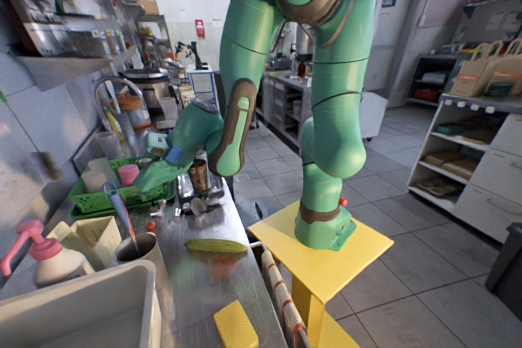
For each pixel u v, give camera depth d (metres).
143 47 5.050
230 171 0.613
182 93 1.935
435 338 1.286
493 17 3.894
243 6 0.472
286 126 3.380
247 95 0.528
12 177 0.773
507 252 1.370
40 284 0.483
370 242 0.770
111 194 0.464
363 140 3.453
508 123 1.542
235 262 0.661
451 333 1.308
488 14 3.942
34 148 0.898
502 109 1.547
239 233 0.756
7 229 0.718
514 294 1.380
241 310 0.520
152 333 0.439
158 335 0.493
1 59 0.864
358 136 0.530
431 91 4.399
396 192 2.340
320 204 0.671
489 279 1.489
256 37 0.495
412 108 4.605
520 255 1.326
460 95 1.767
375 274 1.578
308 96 2.660
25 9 0.879
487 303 1.443
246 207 1.329
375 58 4.232
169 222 0.815
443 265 1.643
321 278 0.662
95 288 0.481
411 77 4.437
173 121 1.822
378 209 2.128
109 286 0.490
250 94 0.530
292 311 0.560
